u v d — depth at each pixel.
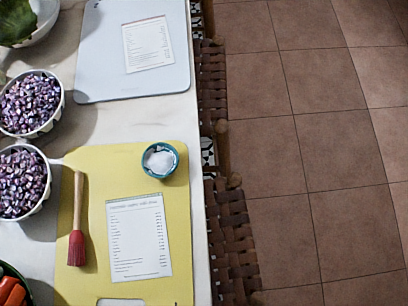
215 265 0.845
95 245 0.600
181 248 0.589
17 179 0.576
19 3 0.805
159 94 0.713
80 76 0.742
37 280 0.583
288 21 1.986
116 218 0.616
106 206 0.626
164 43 0.759
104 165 0.659
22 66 0.780
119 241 0.599
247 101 1.788
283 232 1.518
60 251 0.598
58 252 0.598
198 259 0.584
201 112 1.011
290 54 1.889
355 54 1.867
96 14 0.815
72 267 0.586
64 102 0.675
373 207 1.527
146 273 0.575
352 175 1.596
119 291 0.566
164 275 0.572
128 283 0.571
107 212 0.621
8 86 0.678
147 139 0.679
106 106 0.716
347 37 1.918
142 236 0.600
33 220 0.629
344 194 1.563
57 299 0.564
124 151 0.668
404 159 1.606
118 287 0.569
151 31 0.776
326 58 1.866
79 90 0.728
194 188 0.635
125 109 0.709
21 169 0.583
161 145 0.641
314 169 1.622
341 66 1.840
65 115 0.715
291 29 1.961
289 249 1.487
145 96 0.715
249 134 1.715
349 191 1.567
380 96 1.752
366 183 1.575
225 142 1.036
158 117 0.697
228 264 0.843
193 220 0.612
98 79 0.735
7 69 0.781
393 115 1.703
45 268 0.592
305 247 1.484
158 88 0.714
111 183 0.644
